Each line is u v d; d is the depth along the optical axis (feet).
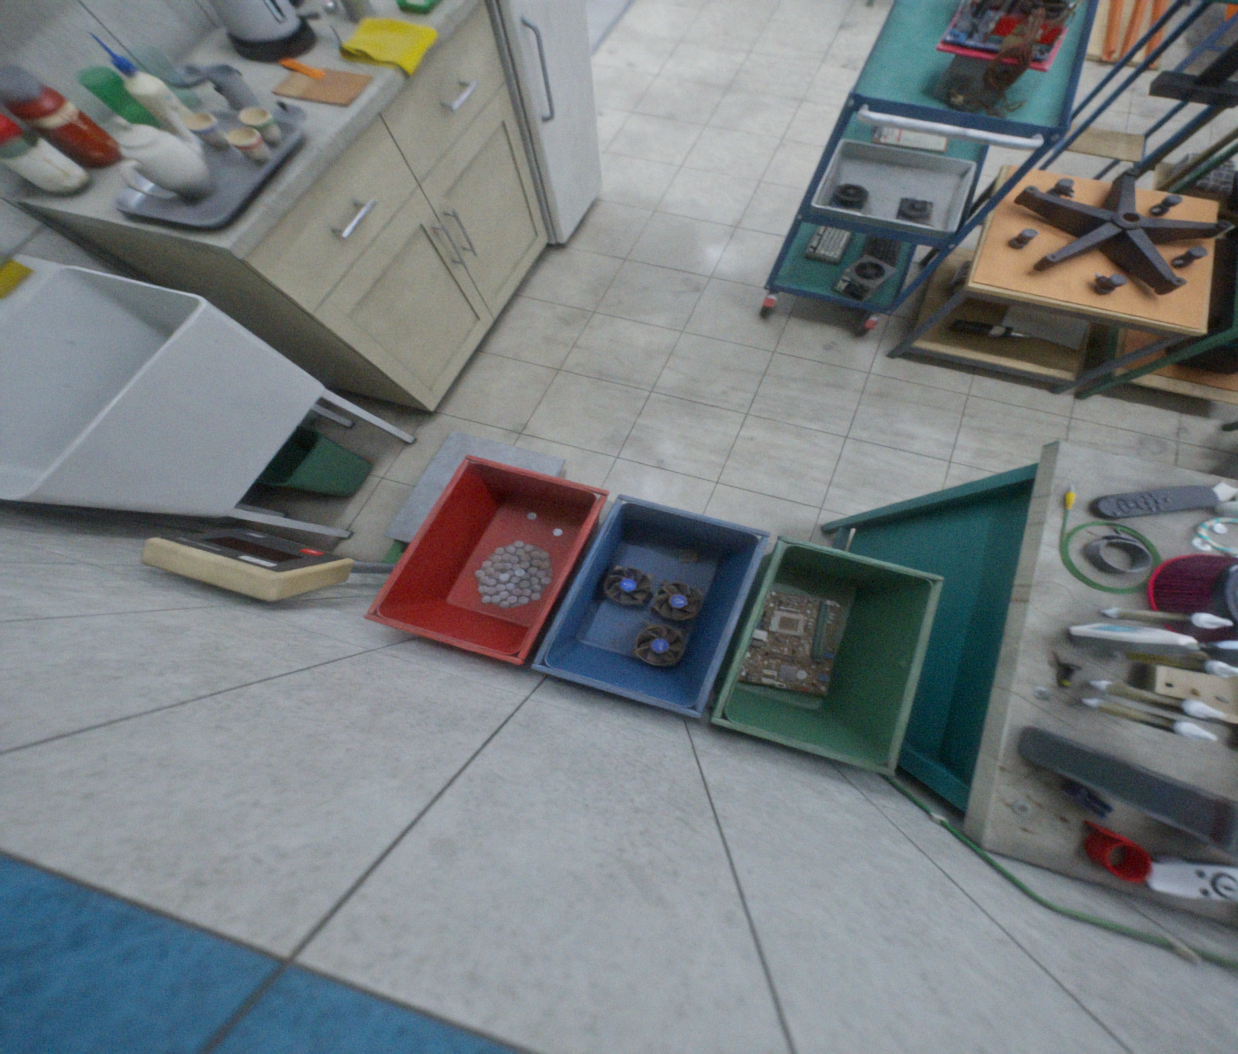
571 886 0.862
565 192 5.223
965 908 1.168
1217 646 1.363
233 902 0.648
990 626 2.186
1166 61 6.997
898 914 1.061
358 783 0.998
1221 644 1.342
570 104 4.569
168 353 2.450
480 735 1.400
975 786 1.692
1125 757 1.647
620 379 5.312
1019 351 5.011
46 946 0.532
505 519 2.837
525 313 5.616
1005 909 1.218
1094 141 4.996
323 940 0.628
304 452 4.739
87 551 2.253
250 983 0.551
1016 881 1.371
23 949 0.522
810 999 0.753
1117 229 3.897
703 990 0.714
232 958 0.574
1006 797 1.611
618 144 6.528
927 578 2.089
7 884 0.588
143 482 2.627
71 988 0.499
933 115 3.026
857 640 2.436
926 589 2.098
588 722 1.775
